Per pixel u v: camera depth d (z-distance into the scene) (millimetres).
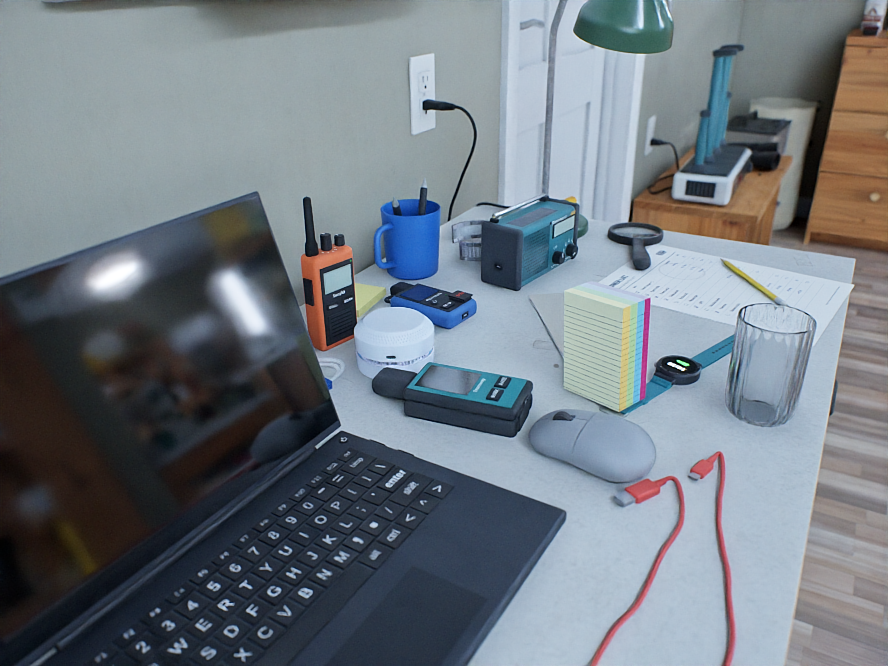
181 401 534
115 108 701
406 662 445
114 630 468
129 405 502
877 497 1745
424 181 1034
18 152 629
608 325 683
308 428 633
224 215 577
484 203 1316
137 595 494
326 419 651
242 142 854
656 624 486
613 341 684
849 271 1032
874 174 3055
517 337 860
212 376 557
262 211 608
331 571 511
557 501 597
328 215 1024
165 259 532
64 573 459
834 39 3316
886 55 2877
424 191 1029
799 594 1481
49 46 634
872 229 3139
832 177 3135
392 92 1097
